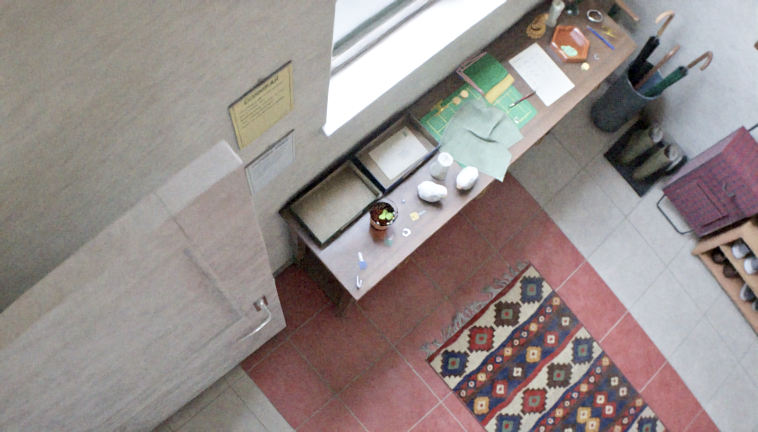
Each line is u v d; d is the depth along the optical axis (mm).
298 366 2710
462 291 2772
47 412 1149
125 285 851
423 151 1972
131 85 831
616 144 2916
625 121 2786
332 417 2663
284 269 2790
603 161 2901
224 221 918
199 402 2679
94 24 670
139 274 854
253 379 2699
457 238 2823
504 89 2012
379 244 1916
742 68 2167
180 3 754
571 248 2810
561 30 2062
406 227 1926
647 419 2629
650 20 2455
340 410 2669
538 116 2005
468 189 1951
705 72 2370
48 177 863
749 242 2342
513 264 2796
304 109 1383
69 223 1025
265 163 1486
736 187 2250
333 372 2704
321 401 2678
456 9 1644
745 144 2217
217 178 768
